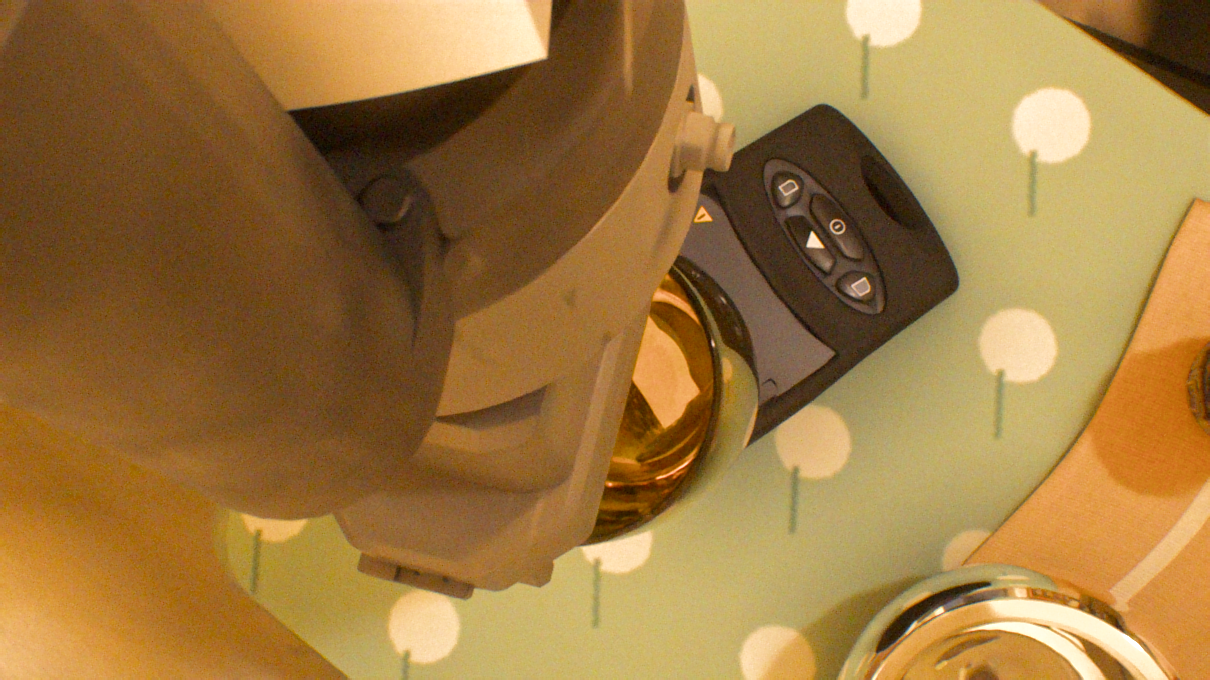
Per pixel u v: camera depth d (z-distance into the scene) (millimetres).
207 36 105
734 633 555
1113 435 538
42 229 91
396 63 142
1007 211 550
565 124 168
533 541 280
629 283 218
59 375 109
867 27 562
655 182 203
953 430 548
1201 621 531
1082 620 460
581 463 282
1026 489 543
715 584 557
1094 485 538
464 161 165
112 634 593
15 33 80
